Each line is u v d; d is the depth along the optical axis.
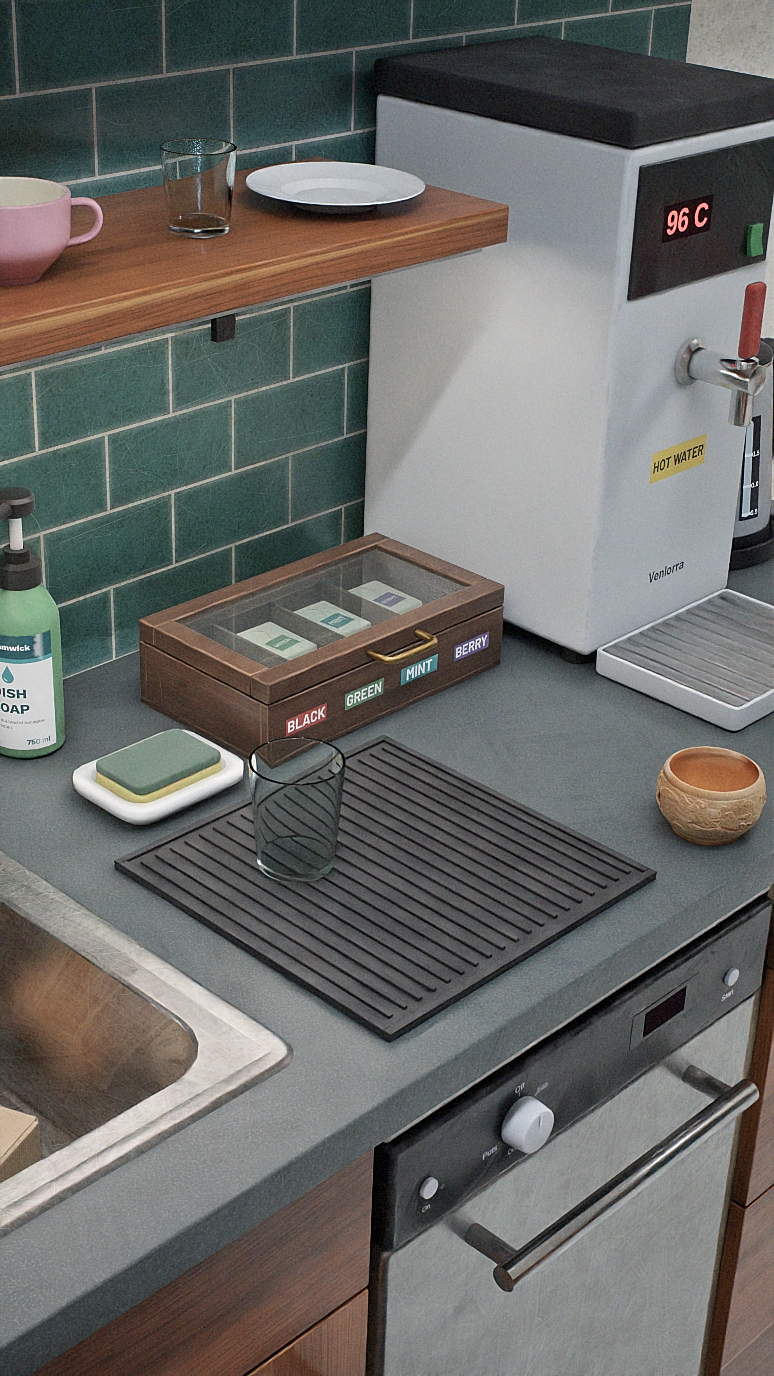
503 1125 1.468
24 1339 1.092
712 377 1.744
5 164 1.549
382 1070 1.305
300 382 1.879
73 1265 1.137
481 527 1.864
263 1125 1.252
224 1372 1.306
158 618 1.719
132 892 1.483
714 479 1.876
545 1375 1.689
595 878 1.514
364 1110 1.268
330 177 1.666
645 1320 1.804
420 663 1.755
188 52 1.642
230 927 1.433
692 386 1.792
